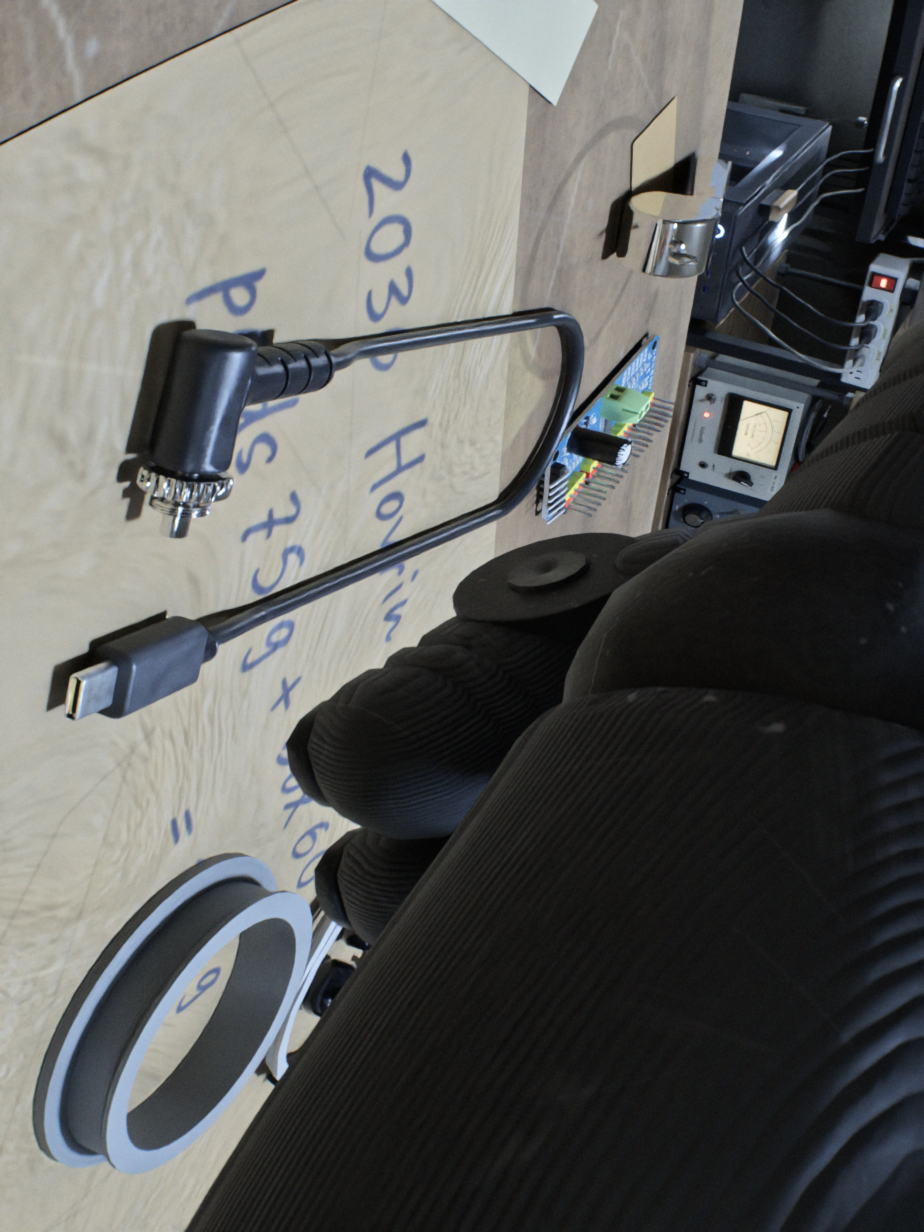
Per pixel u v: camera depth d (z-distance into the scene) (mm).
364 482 272
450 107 238
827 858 53
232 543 237
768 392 2333
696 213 327
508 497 340
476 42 236
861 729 58
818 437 3007
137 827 247
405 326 259
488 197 267
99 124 163
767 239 2274
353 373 250
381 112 219
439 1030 51
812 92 2498
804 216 2426
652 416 393
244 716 267
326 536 267
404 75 220
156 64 168
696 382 2359
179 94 174
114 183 171
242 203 198
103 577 207
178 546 222
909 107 1856
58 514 191
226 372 193
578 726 63
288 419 236
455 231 261
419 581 317
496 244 279
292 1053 373
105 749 227
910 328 95
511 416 327
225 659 251
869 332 2020
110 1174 295
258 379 201
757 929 51
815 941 51
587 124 295
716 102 363
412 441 283
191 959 256
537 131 275
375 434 267
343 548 276
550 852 57
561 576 113
